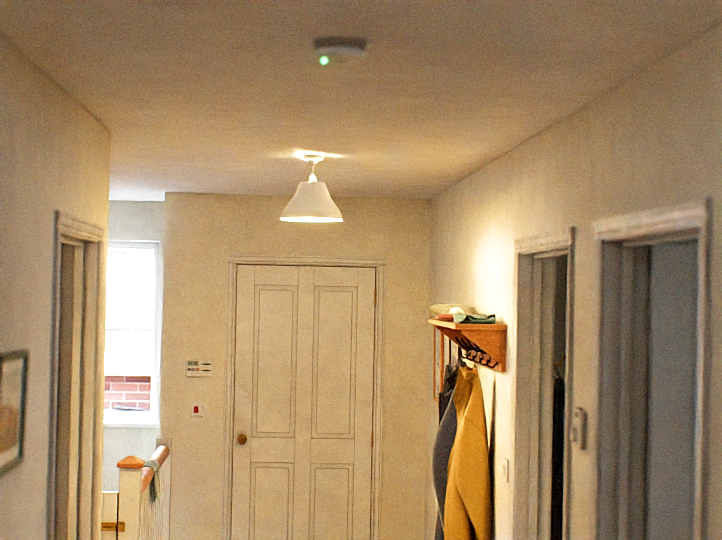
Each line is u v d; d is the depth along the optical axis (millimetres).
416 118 4445
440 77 3595
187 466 8080
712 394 2810
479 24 2881
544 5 2679
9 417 3219
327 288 8146
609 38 3005
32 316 3553
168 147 5525
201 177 6970
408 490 8145
